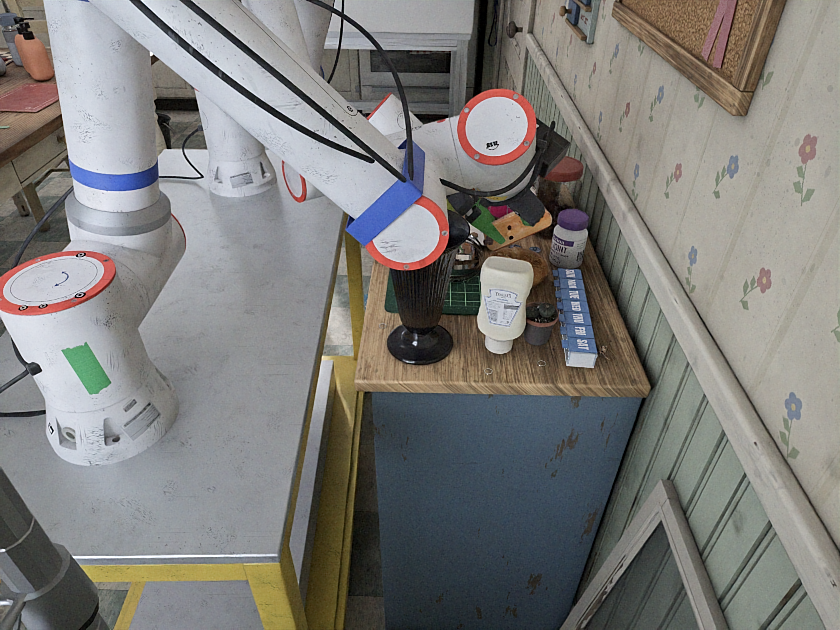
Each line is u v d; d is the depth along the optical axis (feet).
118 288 2.055
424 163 1.834
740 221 2.086
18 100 6.295
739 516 2.000
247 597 3.697
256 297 3.109
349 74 12.735
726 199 2.187
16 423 2.388
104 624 1.161
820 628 1.586
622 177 3.373
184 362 2.694
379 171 1.657
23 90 6.576
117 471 2.205
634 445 3.032
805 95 1.738
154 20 1.176
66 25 1.800
